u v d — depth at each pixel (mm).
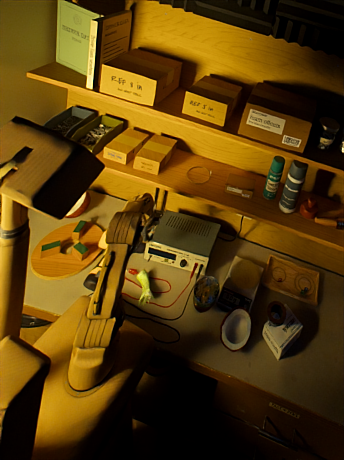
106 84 1210
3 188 657
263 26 1262
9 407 647
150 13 1327
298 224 1282
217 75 1362
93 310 896
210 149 1474
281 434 1204
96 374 934
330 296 1456
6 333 817
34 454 851
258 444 1235
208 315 1280
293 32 1230
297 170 1251
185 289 1338
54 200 690
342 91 1297
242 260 1446
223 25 1294
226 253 1505
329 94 1309
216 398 1210
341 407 1159
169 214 1499
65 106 1512
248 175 1449
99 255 1380
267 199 1351
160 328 1214
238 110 1333
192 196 1287
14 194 651
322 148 1224
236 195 1333
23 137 716
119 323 942
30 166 681
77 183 731
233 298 1322
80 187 744
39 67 1277
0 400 651
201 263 1376
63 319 1063
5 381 670
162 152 1363
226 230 1591
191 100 1200
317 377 1206
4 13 1113
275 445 1222
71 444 872
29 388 670
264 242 1576
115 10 1347
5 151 698
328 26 1197
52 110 1444
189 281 1367
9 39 1156
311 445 1193
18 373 680
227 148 1459
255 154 1445
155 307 1264
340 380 1217
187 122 1194
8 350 704
